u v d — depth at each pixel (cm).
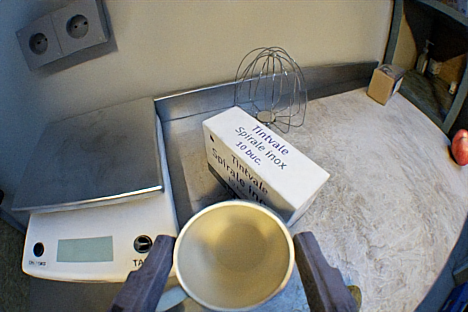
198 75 39.4
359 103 39.5
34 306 11.8
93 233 19.0
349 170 26.2
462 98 18.1
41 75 29.6
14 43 23.6
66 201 18.3
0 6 17.8
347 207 21.5
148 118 29.0
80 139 26.9
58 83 31.9
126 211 21.5
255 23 34.8
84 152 24.5
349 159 27.8
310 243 8.3
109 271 15.5
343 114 37.1
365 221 19.0
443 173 17.8
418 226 14.2
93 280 15.2
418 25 42.6
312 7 34.3
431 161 21.3
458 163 16.0
